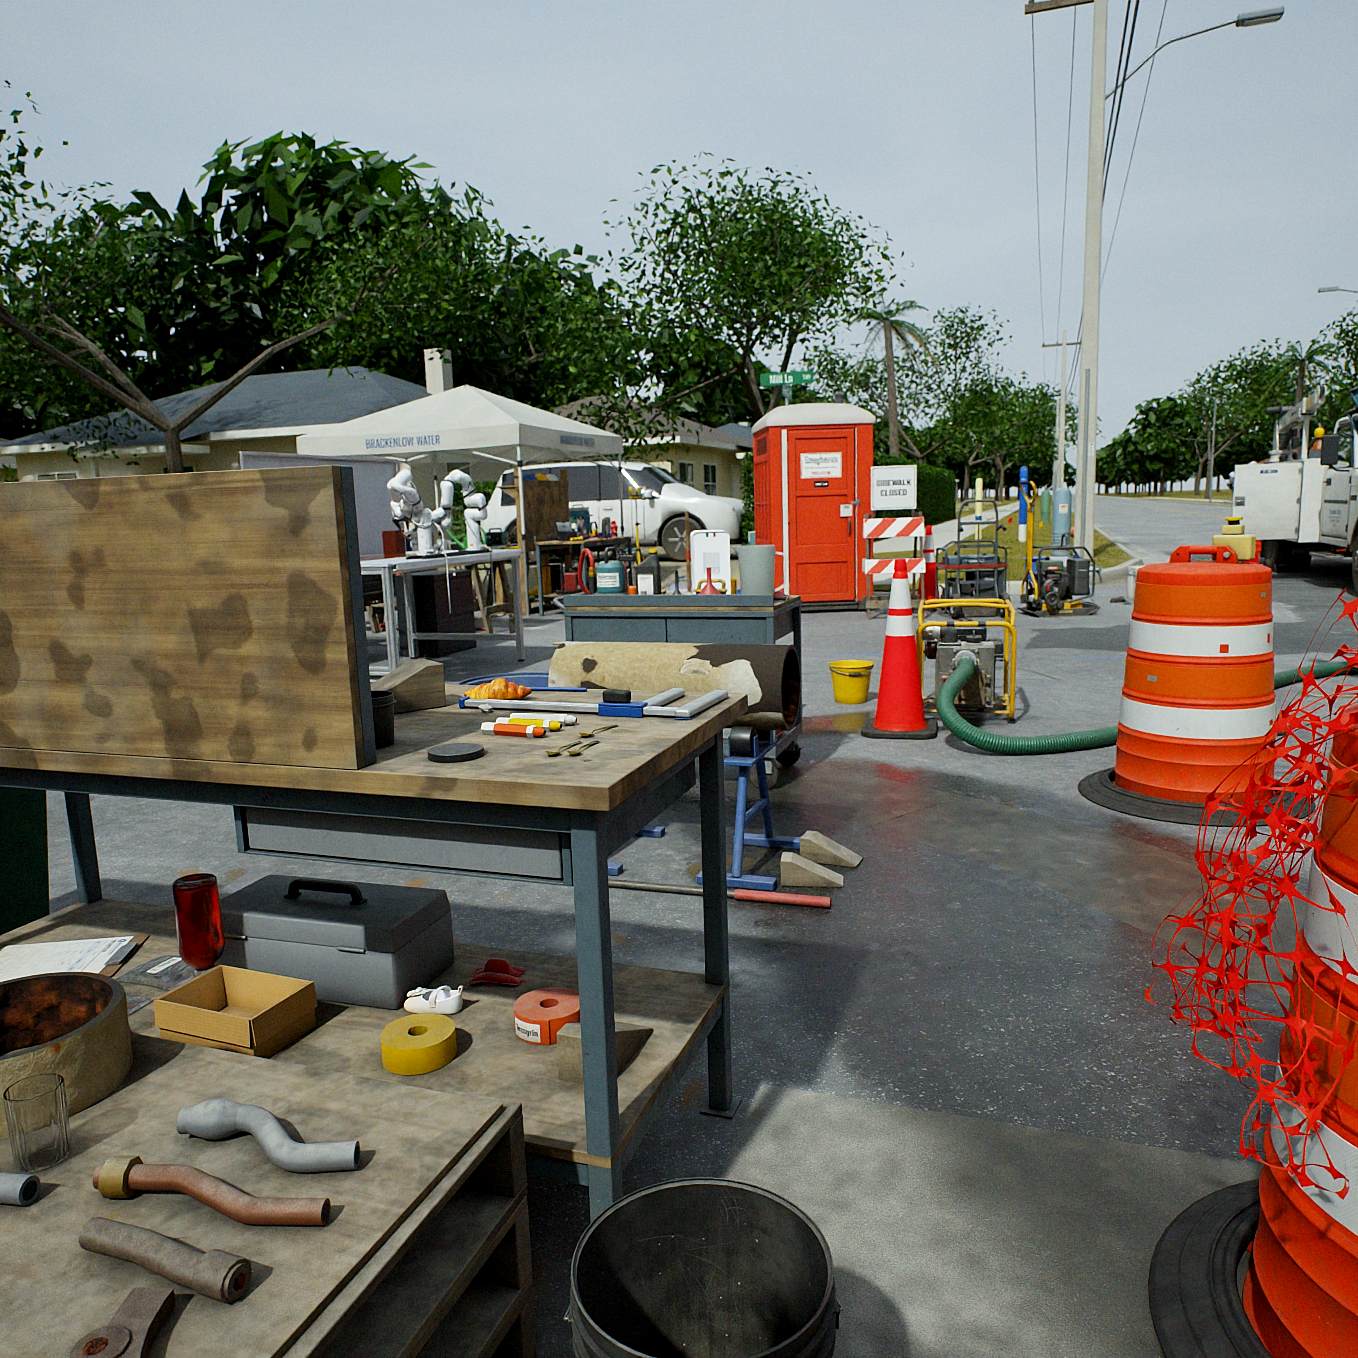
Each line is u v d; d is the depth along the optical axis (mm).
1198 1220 1727
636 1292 1336
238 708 1585
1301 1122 1346
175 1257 1096
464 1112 1402
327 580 1491
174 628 1601
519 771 1491
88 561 1637
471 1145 1347
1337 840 1361
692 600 4440
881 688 5483
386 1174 1276
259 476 1501
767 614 4339
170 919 2523
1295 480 13150
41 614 1690
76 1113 1431
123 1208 1229
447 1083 1757
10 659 1730
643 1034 1864
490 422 12028
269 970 2098
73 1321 1057
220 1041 1853
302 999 1927
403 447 12324
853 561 11392
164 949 2347
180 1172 1236
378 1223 1188
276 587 1523
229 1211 1189
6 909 2612
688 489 17917
